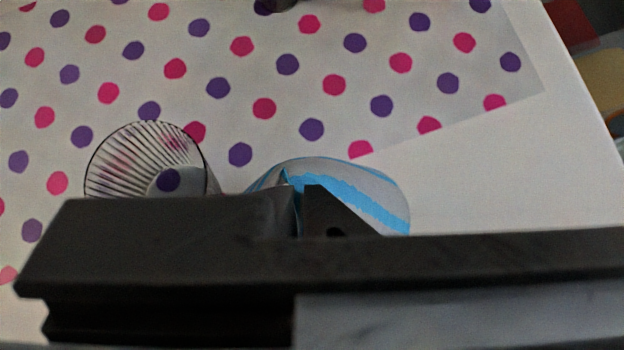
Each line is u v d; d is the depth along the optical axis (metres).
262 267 0.052
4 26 0.423
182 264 0.053
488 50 0.410
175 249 0.055
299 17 0.419
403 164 0.388
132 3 0.425
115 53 0.412
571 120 0.395
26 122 0.399
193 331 0.057
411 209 0.379
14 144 0.394
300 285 0.051
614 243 0.052
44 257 0.054
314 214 0.099
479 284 0.050
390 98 0.400
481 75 0.405
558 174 0.384
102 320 0.058
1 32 0.421
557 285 0.051
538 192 0.381
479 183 0.383
